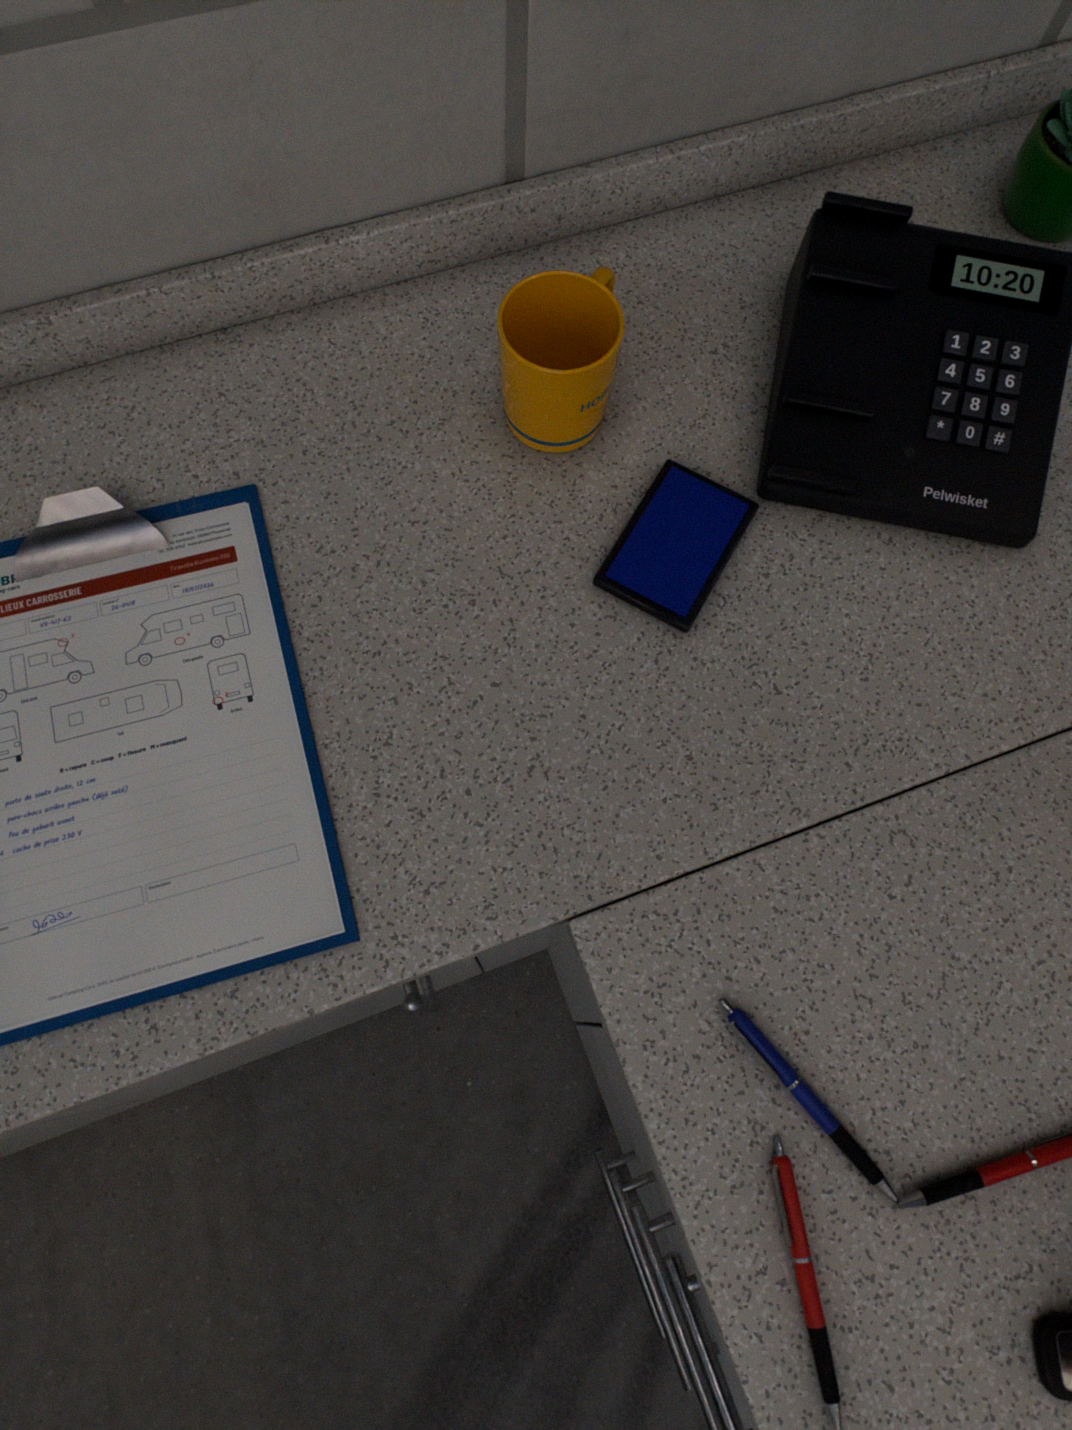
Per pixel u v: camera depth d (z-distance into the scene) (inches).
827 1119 19.72
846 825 22.20
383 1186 51.78
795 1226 19.05
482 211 25.68
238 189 23.17
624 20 22.75
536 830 21.91
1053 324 24.31
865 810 22.35
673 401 25.96
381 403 25.61
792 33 24.81
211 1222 50.93
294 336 26.24
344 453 25.06
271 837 21.49
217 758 22.05
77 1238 50.47
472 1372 49.08
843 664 23.55
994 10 26.54
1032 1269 19.28
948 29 26.57
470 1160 52.35
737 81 25.58
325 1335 49.40
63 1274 49.90
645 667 23.34
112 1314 49.38
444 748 22.48
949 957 21.28
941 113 28.55
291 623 23.41
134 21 18.99
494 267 27.27
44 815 21.47
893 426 24.29
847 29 25.32
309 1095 53.16
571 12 22.08
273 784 21.90
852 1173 19.75
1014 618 24.13
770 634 23.75
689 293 27.20
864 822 22.24
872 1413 18.37
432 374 25.98
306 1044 54.03
